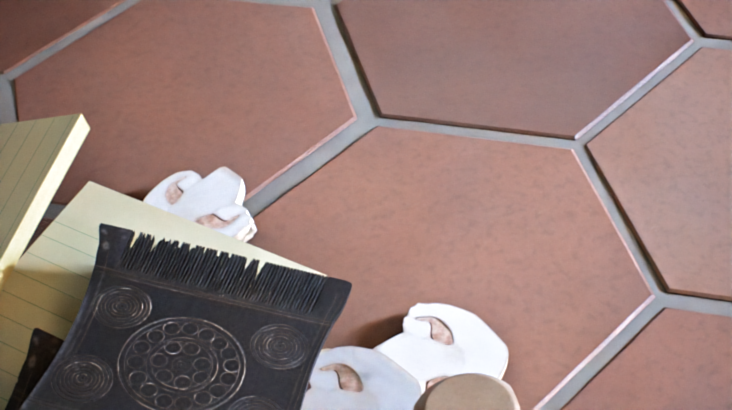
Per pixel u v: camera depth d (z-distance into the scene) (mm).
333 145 511
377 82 534
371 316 447
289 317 411
